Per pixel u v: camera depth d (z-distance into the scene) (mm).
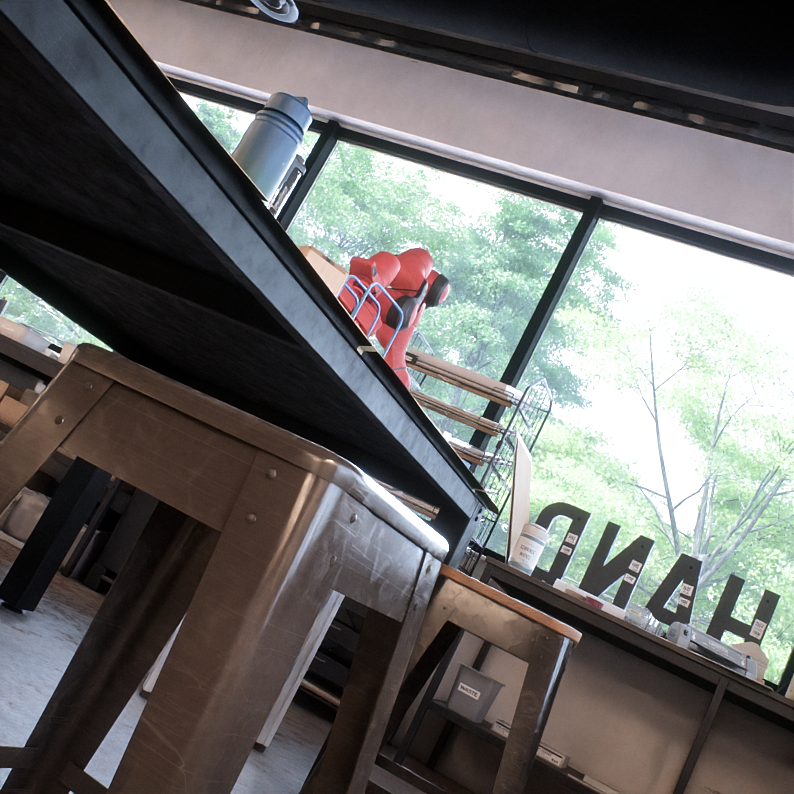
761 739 3718
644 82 4956
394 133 5302
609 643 3999
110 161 1259
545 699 1817
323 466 704
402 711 2174
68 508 2863
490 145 5047
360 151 34670
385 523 797
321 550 701
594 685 3957
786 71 3664
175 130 1033
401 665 909
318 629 2733
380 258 2528
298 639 704
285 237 1287
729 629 3918
